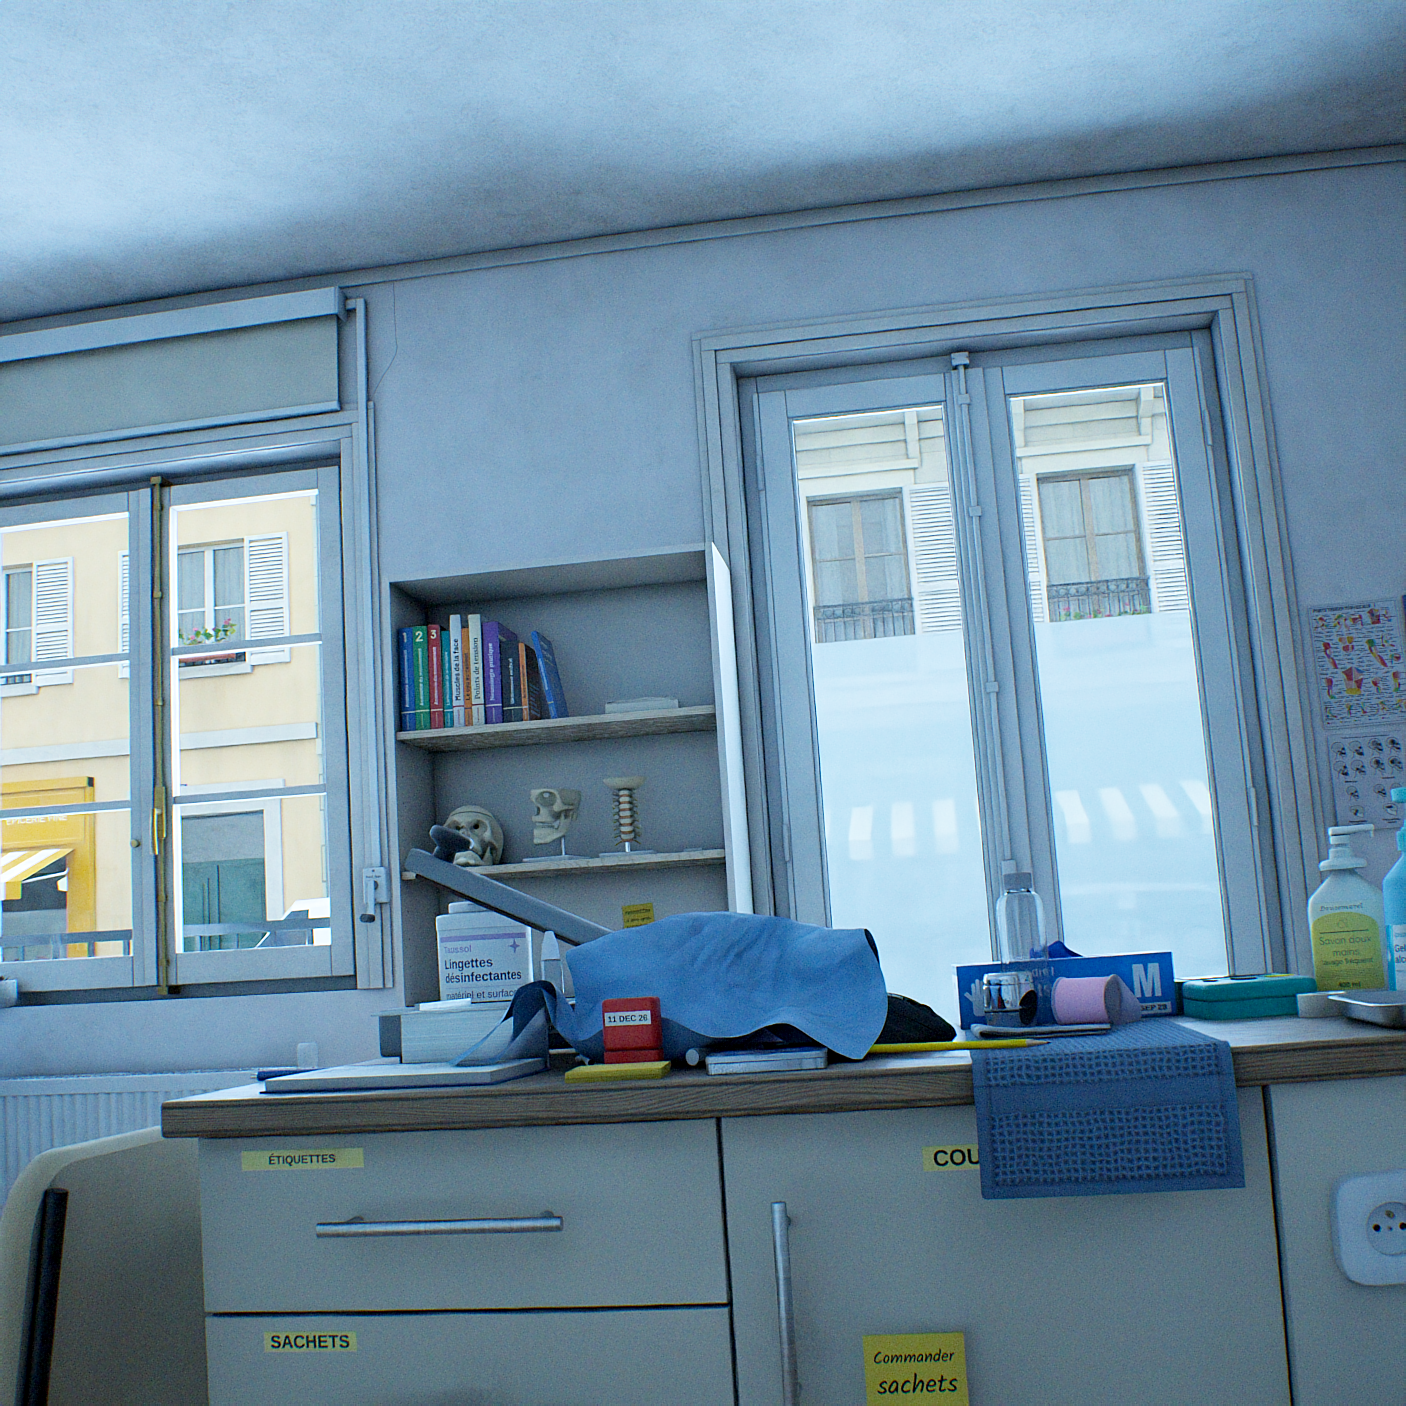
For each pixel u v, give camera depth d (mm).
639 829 3975
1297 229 3970
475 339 4269
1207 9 3318
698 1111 1232
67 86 3323
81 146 3575
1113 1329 1199
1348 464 3868
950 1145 1238
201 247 4135
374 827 4095
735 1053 1289
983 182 4068
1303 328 3932
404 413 4270
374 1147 1308
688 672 4012
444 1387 1271
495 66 3390
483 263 4285
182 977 4228
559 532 4154
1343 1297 1160
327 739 4259
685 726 3888
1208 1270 1195
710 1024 1433
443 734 3788
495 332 4263
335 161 3745
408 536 4218
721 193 4047
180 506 4431
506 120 3618
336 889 4196
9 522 4505
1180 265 4003
